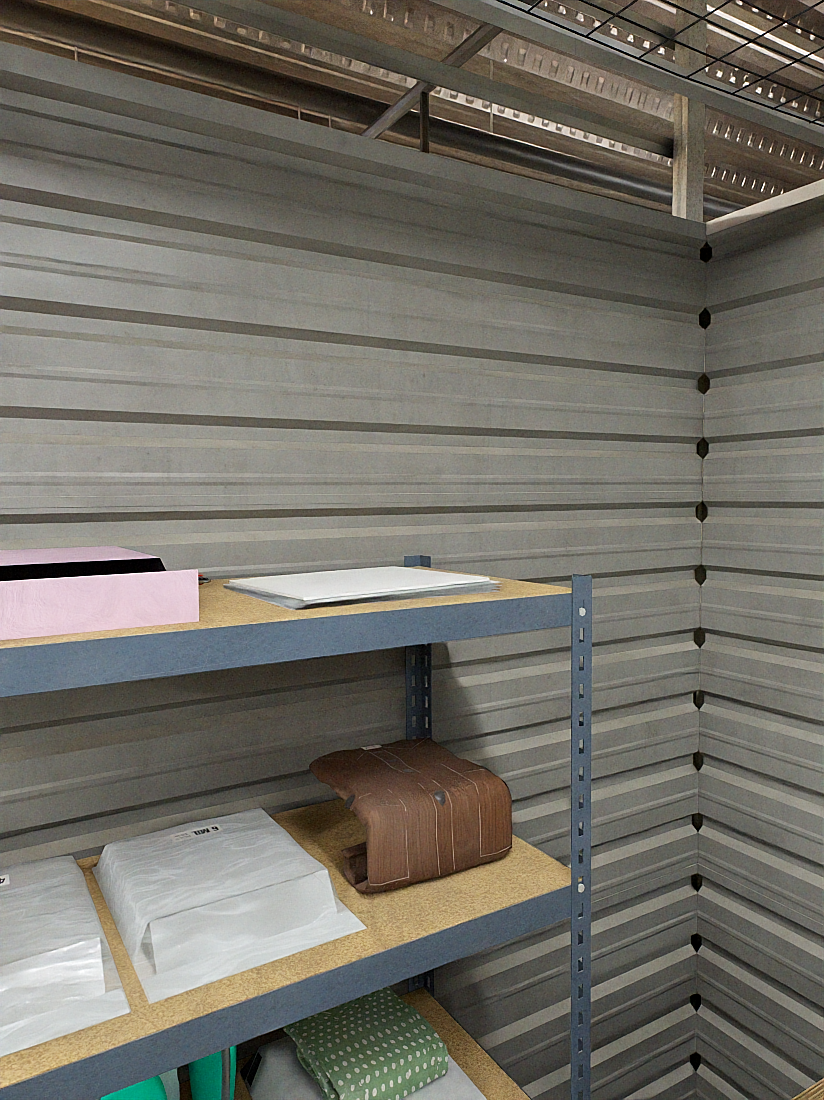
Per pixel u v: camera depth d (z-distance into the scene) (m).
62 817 1.147
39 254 1.095
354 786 1.069
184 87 3.012
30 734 1.137
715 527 1.813
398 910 0.984
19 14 1.941
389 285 1.383
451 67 1.527
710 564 1.829
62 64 1.098
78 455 1.134
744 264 1.722
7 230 1.073
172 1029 0.776
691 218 1.838
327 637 0.842
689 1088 1.918
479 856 1.073
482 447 1.526
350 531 1.380
